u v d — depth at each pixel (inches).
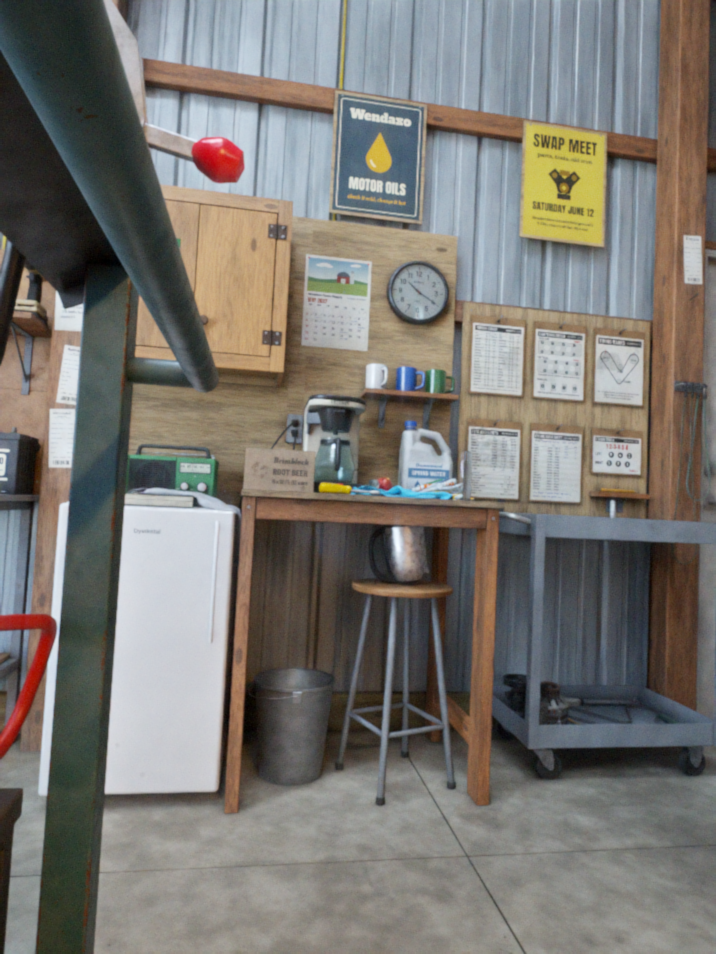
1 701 85.33
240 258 82.30
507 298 101.86
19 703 20.72
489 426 97.72
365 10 100.01
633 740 80.30
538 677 78.43
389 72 100.33
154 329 80.07
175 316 13.76
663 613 97.29
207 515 69.54
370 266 96.13
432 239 98.05
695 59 101.63
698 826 69.36
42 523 82.08
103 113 6.70
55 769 20.54
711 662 103.03
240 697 67.81
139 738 67.32
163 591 68.40
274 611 93.44
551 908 53.55
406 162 98.14
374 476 94.83
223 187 94.98
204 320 79.93
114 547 21.38
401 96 100.37
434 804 71.49
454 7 102.58
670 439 98.04
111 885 53.74
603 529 80.91
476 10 103.21
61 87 6.12
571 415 100.50
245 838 62.29
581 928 51.14
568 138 102.99
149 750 67.43
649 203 106.96
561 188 102.38
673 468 97.70
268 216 83.16
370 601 79.90
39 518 82.05
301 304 94.14
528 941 49.26
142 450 89.39
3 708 85.33
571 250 104.14
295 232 94.48
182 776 67.88
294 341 93.72
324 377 94.23
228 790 67.17
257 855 59.40
